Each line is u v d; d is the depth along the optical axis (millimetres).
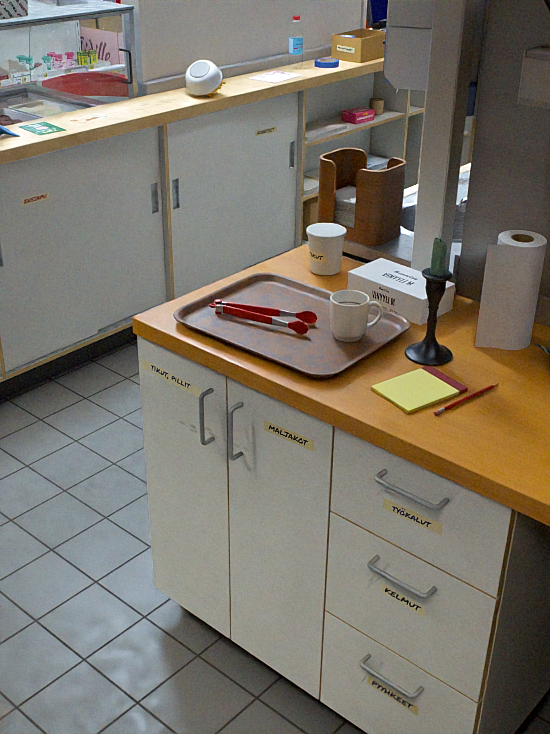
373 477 1680
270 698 2191
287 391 1736
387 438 1606
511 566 1583
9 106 3709
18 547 2656
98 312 3569
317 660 2005
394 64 2076
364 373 1782
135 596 2487
